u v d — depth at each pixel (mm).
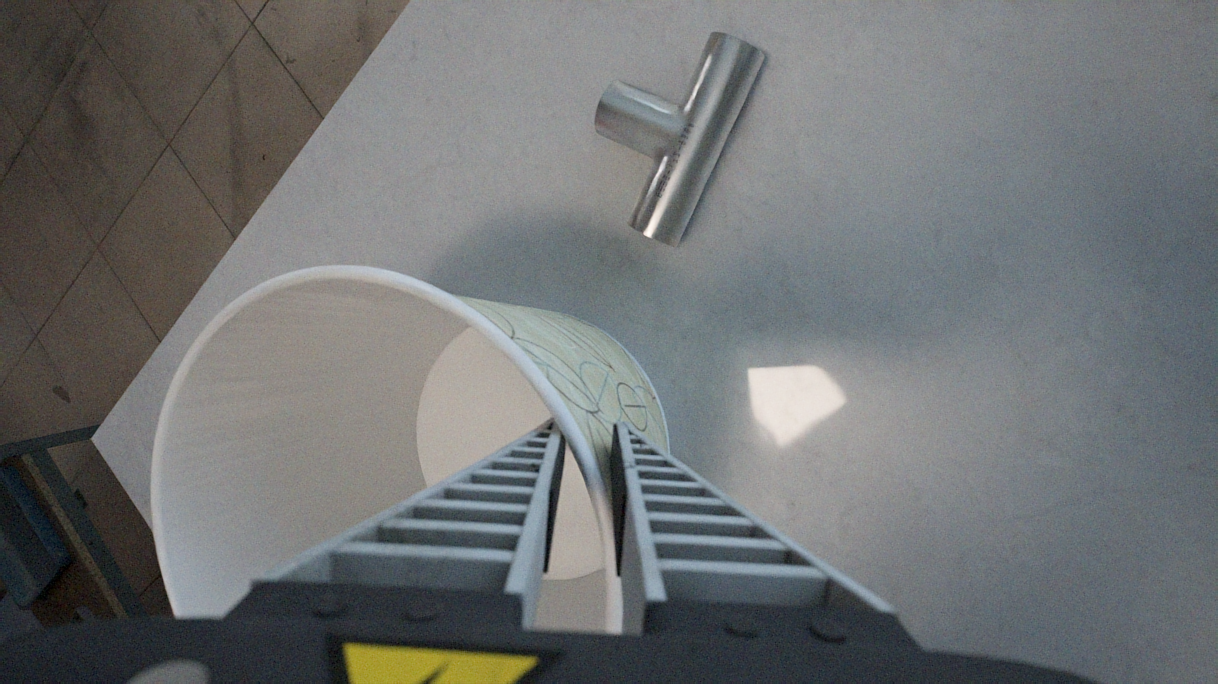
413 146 336
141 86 1602
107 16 1616
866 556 281
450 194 331
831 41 264
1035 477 256
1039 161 244
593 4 296
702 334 295
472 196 327
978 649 269
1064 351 248
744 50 253
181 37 1541
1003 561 263
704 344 295
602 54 297
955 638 272
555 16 302
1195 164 229
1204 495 238
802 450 285
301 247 367
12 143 1789
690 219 291
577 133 305
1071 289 245
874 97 261
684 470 148
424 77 329
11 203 1818
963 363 260
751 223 282
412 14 328
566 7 300
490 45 315
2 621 1522
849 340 274
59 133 1721
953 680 60
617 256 304
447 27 322
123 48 1609
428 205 336
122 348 1727
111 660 54
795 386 283
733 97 259
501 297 328
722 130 264
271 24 1448
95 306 1745
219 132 1533
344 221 355
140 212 1650
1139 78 231
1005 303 253
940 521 269
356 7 1369
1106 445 246
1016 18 242
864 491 278
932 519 270
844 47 262
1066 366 248
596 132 302
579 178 307
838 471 281
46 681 52
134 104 1616
